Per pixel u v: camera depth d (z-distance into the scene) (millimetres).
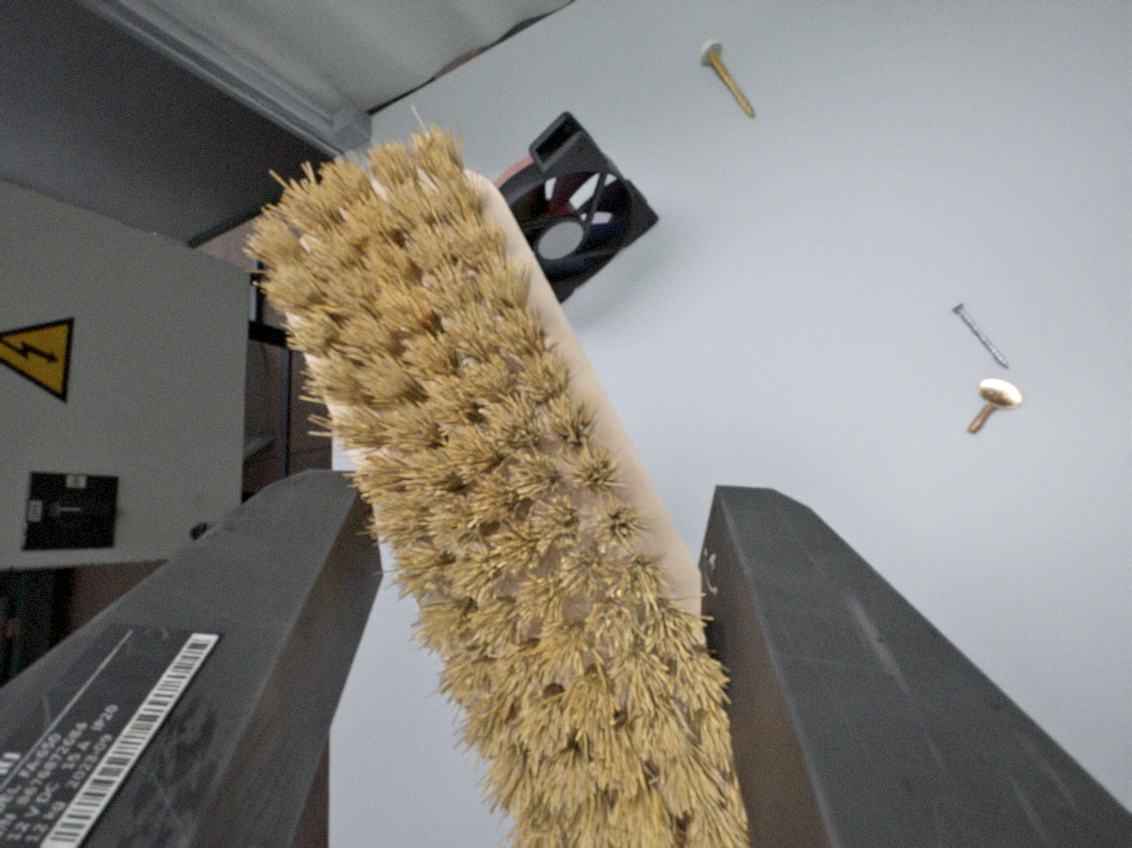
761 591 86
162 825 57
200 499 1142
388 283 108
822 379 388
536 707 96
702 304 436
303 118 612
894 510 358
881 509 362
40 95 1207
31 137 1322
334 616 91
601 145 498
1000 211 351
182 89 1213
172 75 1177
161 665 71
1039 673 316
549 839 92
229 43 550
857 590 87
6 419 915
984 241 353
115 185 1505
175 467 1112
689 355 436
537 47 547
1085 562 312
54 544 939
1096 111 334
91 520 984
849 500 371
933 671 76
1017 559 326
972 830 60
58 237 1005
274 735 72
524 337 107
